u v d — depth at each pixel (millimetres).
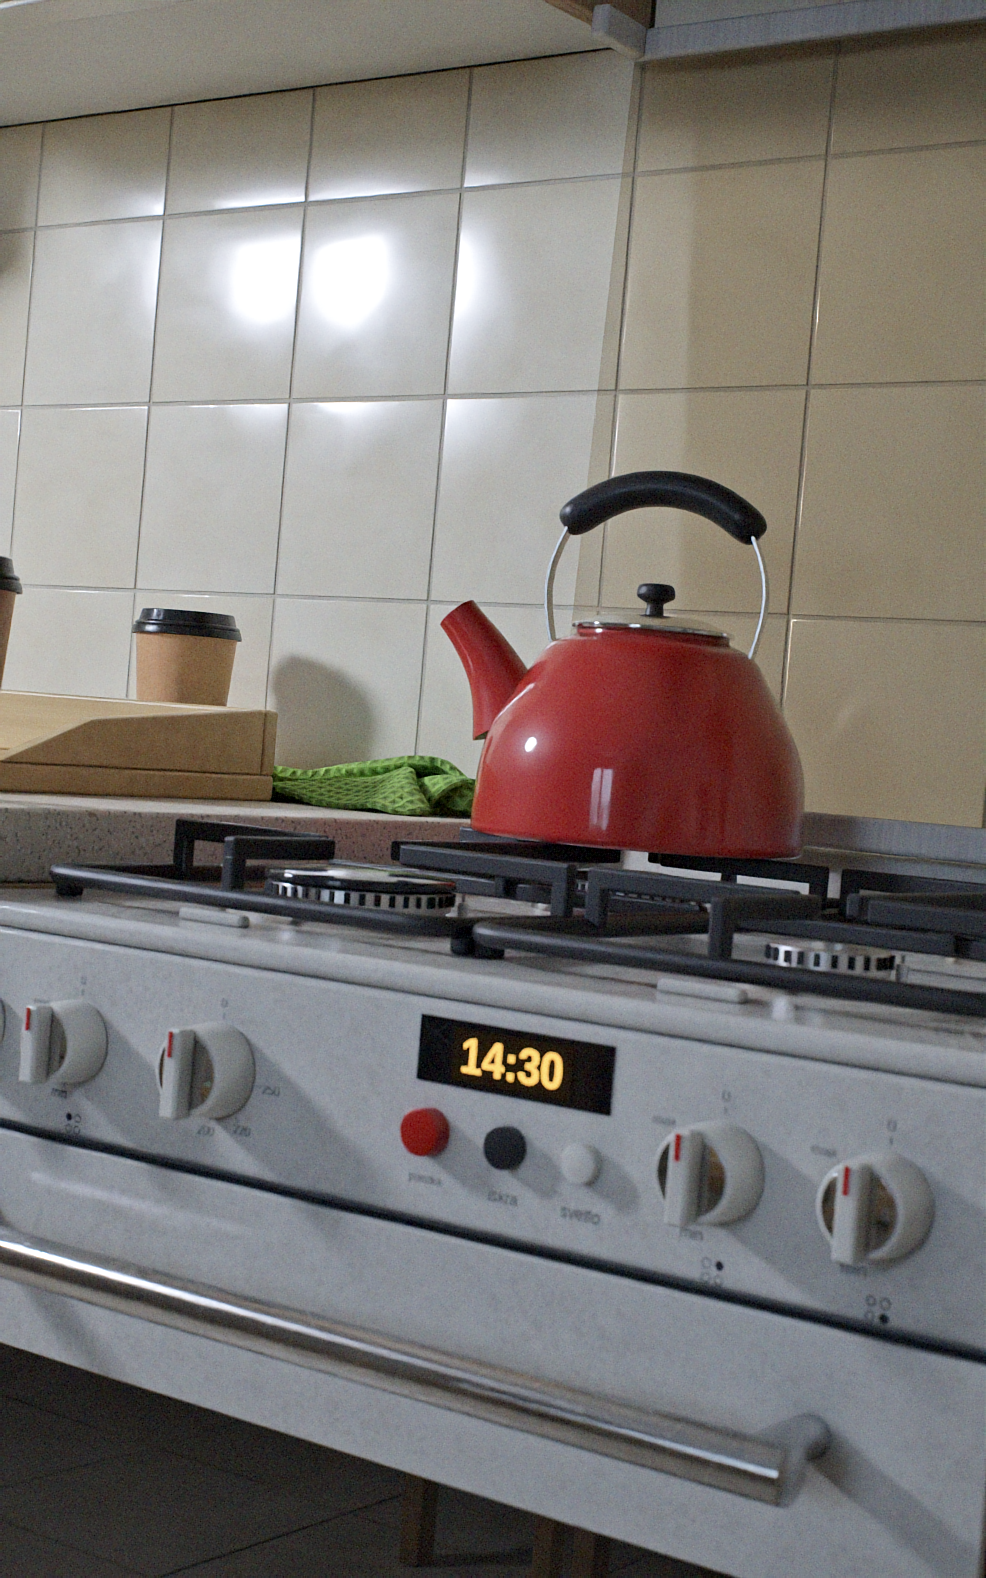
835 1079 866
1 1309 1116
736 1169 868
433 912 1168
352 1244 991
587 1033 931
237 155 1871
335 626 1796
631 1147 917
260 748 1603
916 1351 838
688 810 1303
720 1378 884
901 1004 902
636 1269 959
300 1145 1017
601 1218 925
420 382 1755
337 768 1671
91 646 1952
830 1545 855
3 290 2028
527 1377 871
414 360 1759
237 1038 1033
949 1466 828
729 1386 882
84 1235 1085
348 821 1444
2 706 1747
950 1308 836
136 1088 1076
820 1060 875
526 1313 937
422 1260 969
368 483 1781
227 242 1875
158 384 1915
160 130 1922
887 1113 853
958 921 996
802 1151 873
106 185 1957
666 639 1347
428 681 1742
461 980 969
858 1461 849
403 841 1215
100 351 1956
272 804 1569
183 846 1262
